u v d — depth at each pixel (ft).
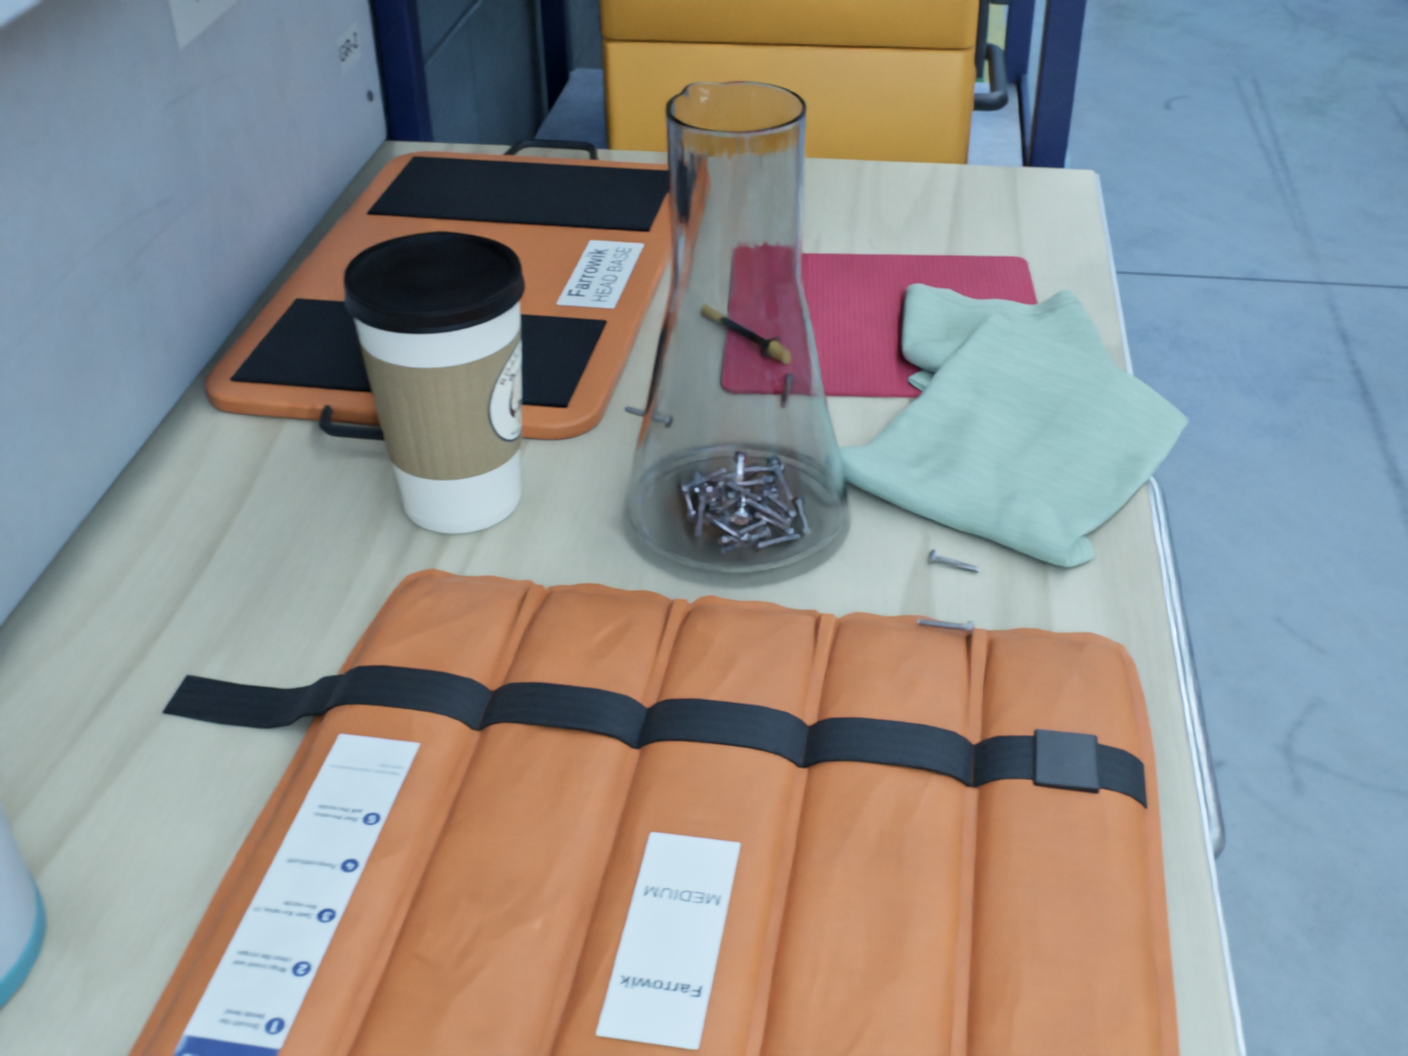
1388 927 5.693
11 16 0.978
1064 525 2.689
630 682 2.360
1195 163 11.439
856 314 3.429
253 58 3.411
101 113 2.789
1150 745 2.279
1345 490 7.983
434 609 2.507
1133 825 2.106
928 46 4.325
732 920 1.973
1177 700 2.411
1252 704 6.683
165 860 2.172
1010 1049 1.812
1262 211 10.746
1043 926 1.954
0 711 2.428
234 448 3.039
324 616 2.610
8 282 2.537
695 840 2.077
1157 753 2.317
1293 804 6.202
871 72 4.389
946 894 2.017
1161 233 10.481
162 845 2.195
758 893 2.019
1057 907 1.978
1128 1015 1.848
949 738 2.239
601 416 3.089
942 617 2.584
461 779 2.220
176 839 2.204
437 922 1.986
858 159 4.548
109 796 2.275
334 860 2.057
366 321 2.523
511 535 2.790
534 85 6.215
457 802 2.174
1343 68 13.041
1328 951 5.609
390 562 2.730
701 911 1.979
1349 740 6.493
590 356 3.224
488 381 2.610
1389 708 6.648
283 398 3.115
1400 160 11.443
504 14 5.694
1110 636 2.538
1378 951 5.605
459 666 2.384
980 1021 1.857
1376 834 6.064
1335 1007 5.412
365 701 2.312
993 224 3.818
